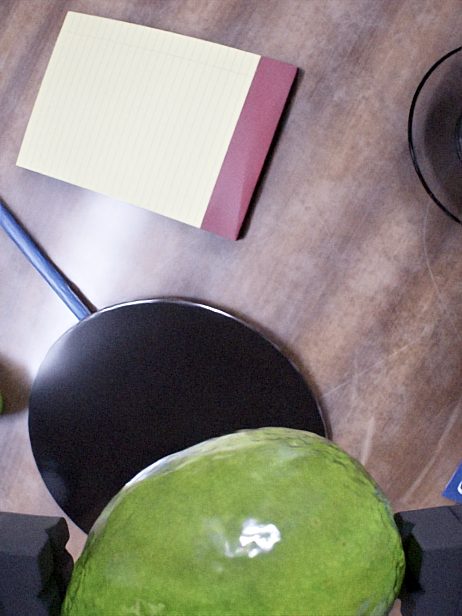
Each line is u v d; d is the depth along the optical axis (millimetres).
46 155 319
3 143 332
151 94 300
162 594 66
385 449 313
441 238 288
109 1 303
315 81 288
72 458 347
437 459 307
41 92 313
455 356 296
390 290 299
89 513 355
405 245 293
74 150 314
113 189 313
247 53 286
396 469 314
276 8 285
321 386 315
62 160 317
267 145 292
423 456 309
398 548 76
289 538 68
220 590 65
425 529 82
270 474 76
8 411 362
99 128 309
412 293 296
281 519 70
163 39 293
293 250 306
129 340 322
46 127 316
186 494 75
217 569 66
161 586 67
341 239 300
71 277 336
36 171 321
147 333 319
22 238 330
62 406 340
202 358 316
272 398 313
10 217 333
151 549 70
